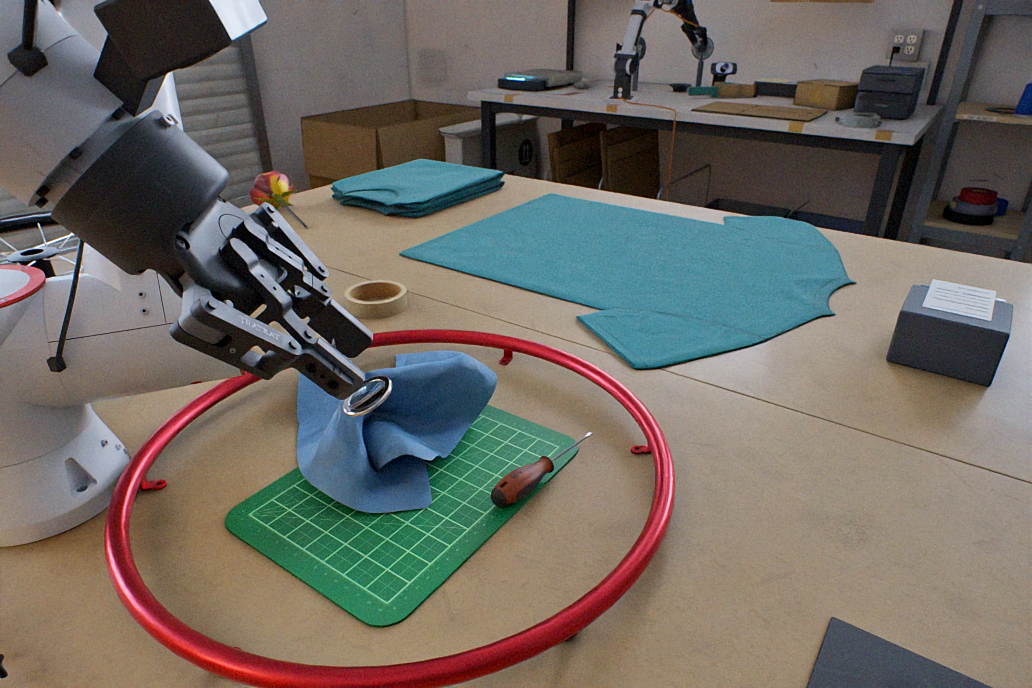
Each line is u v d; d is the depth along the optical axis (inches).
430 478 26.20
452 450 27.82
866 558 22.64
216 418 30.05
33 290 21.69
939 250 50.24
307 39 142.33
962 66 92.05
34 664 18.95
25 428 22.24
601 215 57.37
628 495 25.49
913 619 20.41
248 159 135.86
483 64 155.11
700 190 136.91
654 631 20.02
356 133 127.42
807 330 38.12
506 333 37.69
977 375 32.61
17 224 43.52
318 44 144.85
